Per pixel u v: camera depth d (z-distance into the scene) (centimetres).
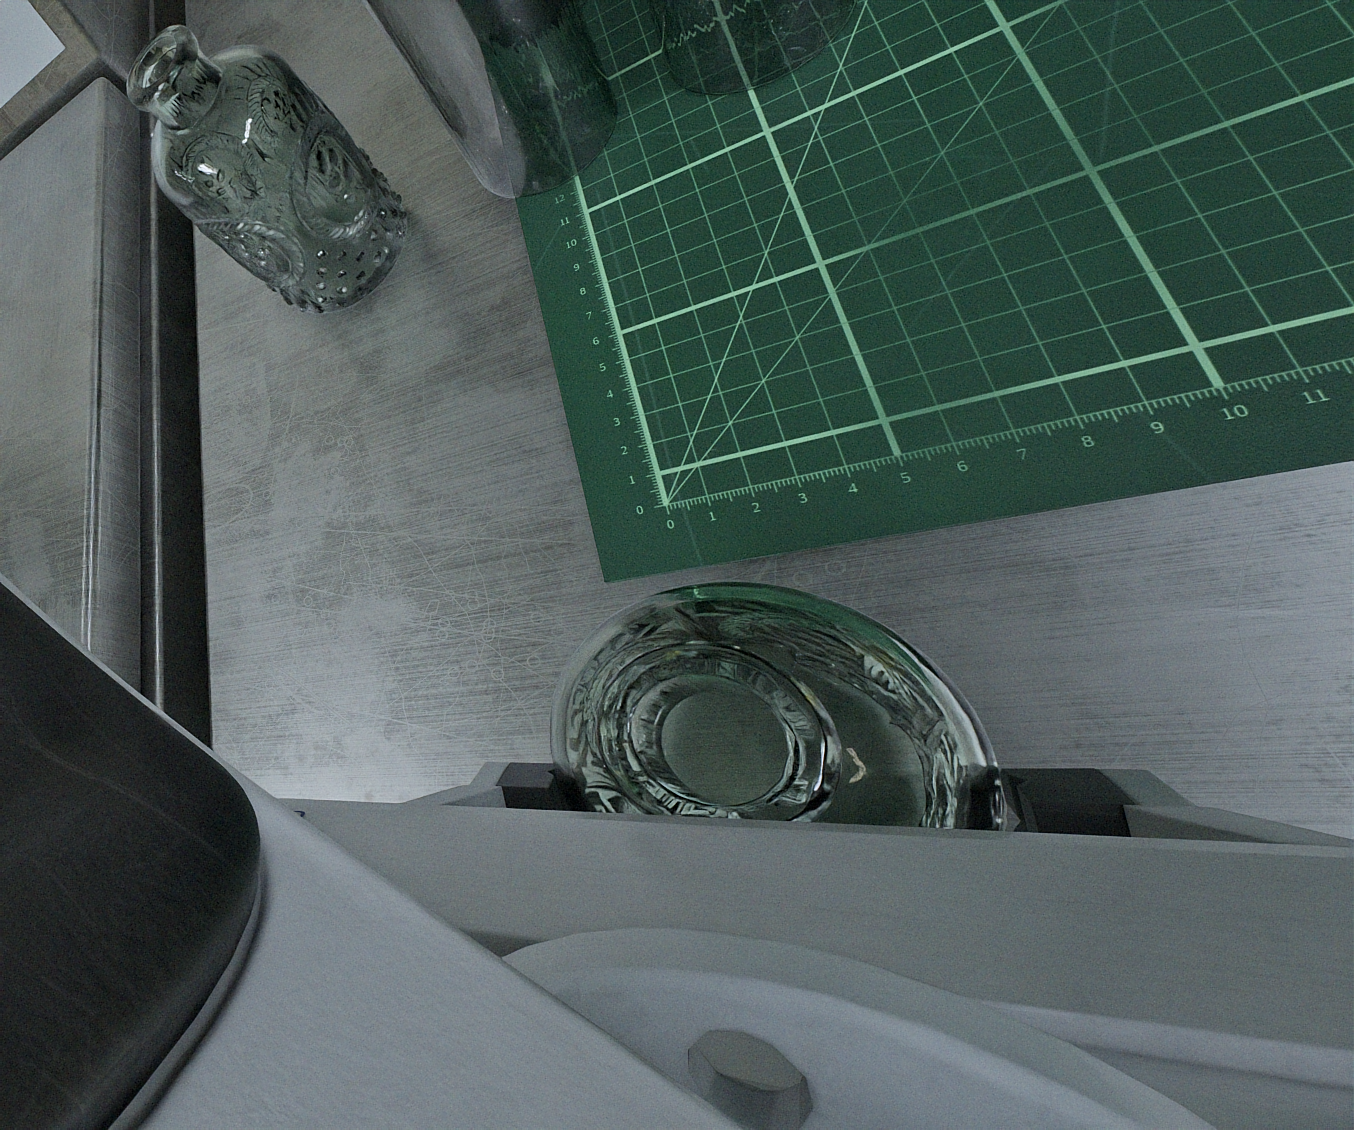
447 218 30.6
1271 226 16.4
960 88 20.6
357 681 27.9
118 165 43.3
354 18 37.3
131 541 35.9
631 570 22.7
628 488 23.4
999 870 7.8
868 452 19.8
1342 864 6.9
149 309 42.0
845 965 5.1
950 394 19.1
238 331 36.9
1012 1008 6.2
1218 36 17.7
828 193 22.0
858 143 21.8
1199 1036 5.6
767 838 9.3
